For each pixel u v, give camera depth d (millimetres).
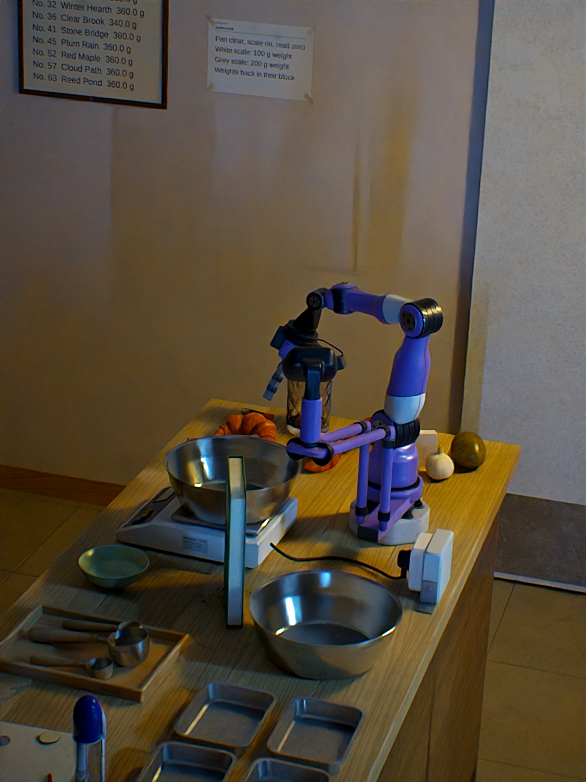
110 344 5012
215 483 3178
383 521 2987
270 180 4712
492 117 4432
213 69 4658
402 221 4642
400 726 2630
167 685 2644
